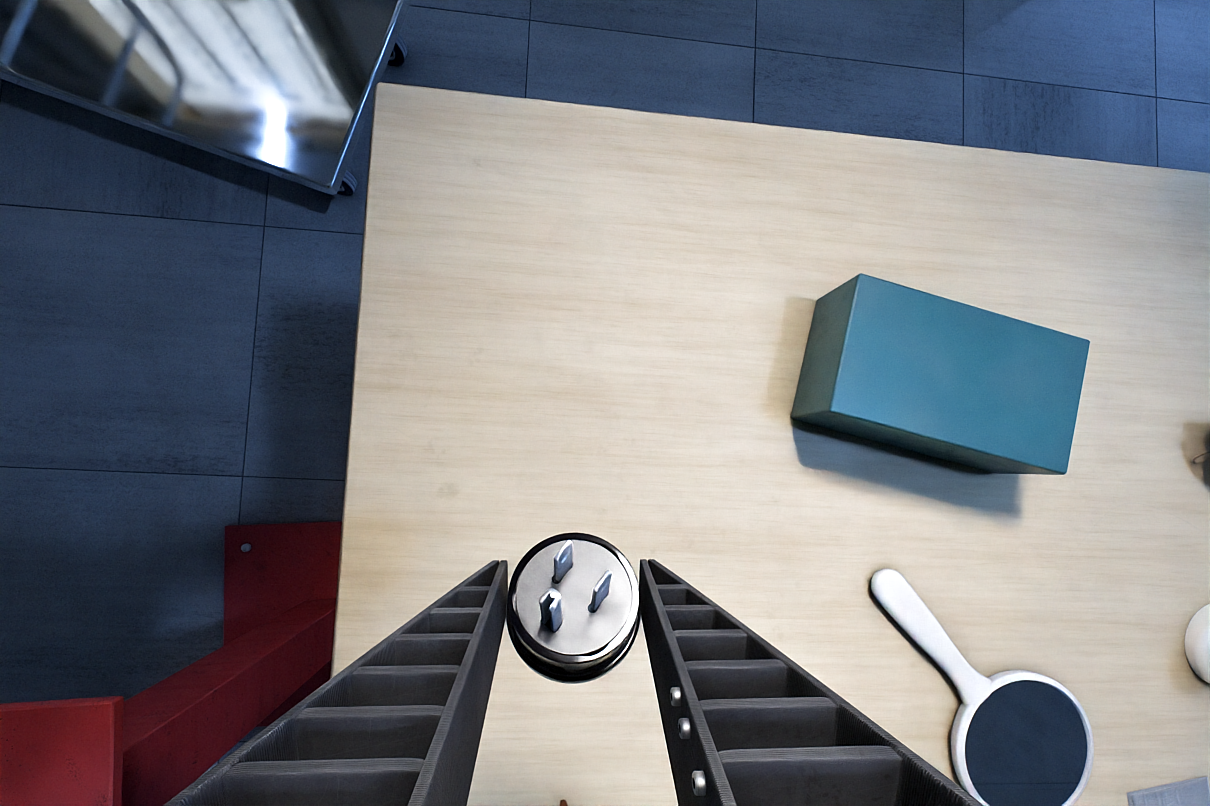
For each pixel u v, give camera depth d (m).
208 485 1.211
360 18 1.117
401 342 0.390
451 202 0.399
